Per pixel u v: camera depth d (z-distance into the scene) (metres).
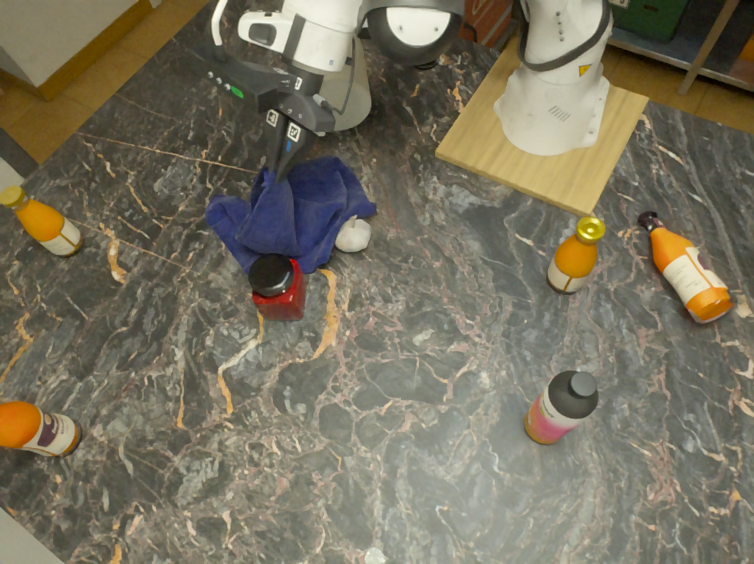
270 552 0.674
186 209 0.927
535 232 0.847
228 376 0.784
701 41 1.885
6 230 0.941
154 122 1.028
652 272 0.800
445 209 0.881
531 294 0.801
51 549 0.697
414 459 0.709
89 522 0.708
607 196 0.866
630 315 0.773
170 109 1.040
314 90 0.658
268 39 0.606
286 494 0.703
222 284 0.854
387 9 0.520
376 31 0.541
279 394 0.765
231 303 0.837
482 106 0.953
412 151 0.942
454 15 0.532
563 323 0.776
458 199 0.888
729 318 0.758
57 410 0.783
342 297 0.825
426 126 0.965
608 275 0.804
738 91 1.934
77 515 0.714
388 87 1.016
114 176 0.975
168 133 1.012
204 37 1.127
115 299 0.859
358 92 0.900
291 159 0.702
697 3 1.972
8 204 0.774
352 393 0.756
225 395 0.771
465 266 0.831
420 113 0.980
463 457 0.705
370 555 0.660
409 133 0.961
